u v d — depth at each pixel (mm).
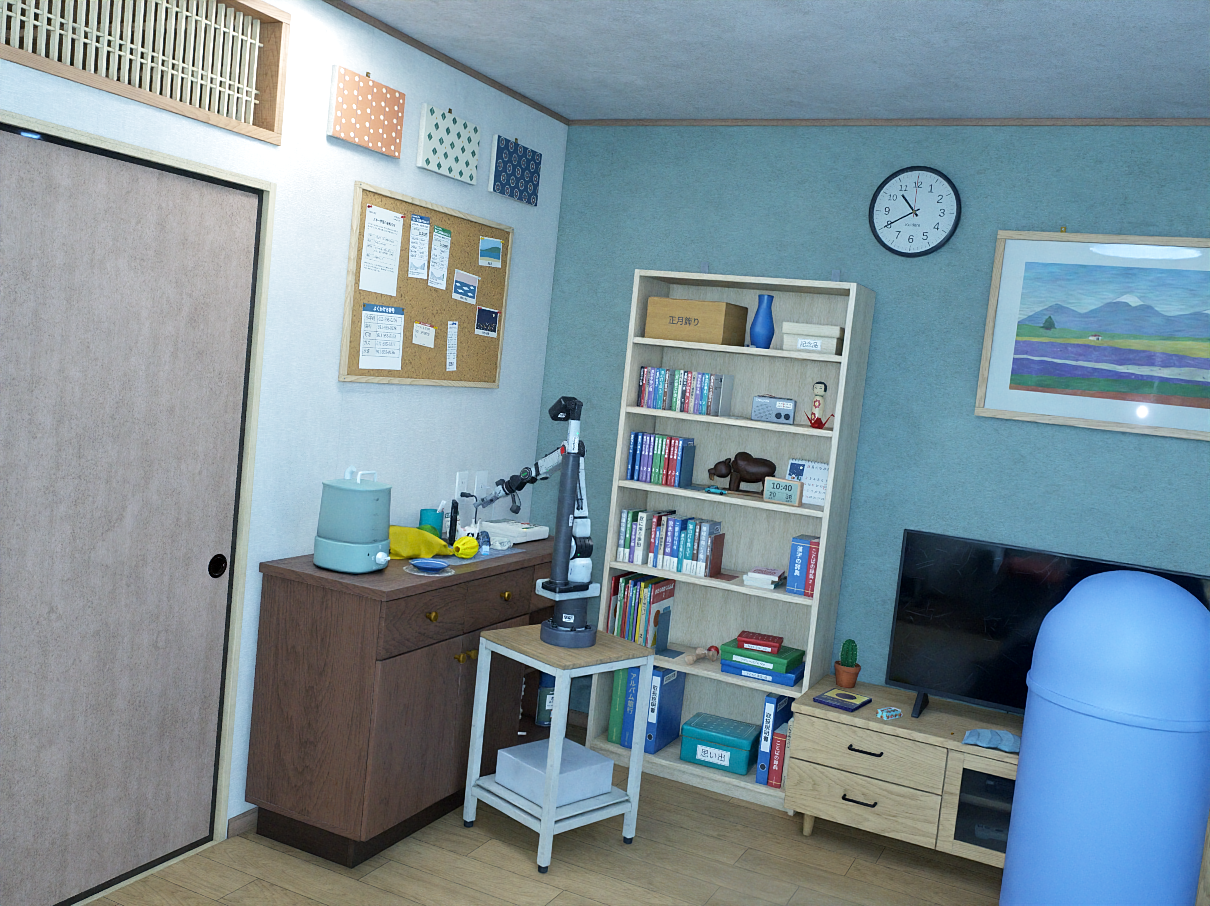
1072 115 3516
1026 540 3647
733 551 4078
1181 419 3429
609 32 3142
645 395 4008
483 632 3312
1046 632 2821
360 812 2965
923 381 3780
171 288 2726
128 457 2674
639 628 3979
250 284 2962
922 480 3790
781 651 3851
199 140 2724
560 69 3603
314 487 3273
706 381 3890
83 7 2452
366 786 2956
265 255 2969
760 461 3897
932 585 3522
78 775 2660
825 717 3454
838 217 3895
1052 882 2733
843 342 3808
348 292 3278
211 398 2889
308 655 3031
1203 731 2626
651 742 3956
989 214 3673
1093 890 2671
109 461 2626
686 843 3406
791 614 3987
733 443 4068
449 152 3628
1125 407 3497
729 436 4074
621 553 4016
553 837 3351
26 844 2554
